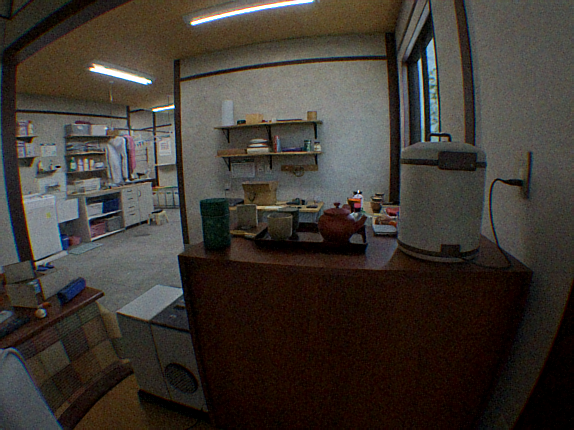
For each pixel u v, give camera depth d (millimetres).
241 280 665
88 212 4366
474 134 880
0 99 1395
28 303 946
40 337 832
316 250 700
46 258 3250
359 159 2961
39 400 253
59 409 794
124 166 3932
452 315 548
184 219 3689
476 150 511
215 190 3482
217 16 2098
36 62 2316
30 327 811
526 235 557
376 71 2706
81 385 950
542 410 361
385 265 581
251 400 753
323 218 740
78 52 2404
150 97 5088
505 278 489
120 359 1164
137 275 2974
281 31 2648
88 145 4407
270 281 645
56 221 3453
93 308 1117
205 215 712
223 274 675
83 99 4331
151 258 3539
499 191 712
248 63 3040
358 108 2847
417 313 569
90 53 2514
